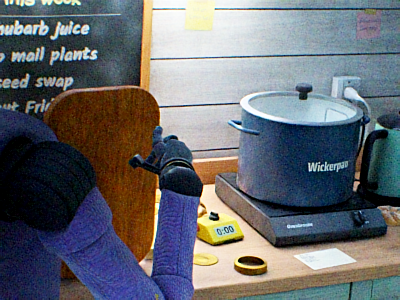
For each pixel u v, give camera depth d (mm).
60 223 1495
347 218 2622
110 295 1598
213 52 2791
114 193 2260
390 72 3076
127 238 2317
